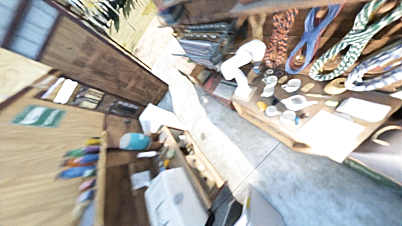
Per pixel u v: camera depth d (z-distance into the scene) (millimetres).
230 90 1598
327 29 541
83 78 2039
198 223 767
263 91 916
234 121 1820
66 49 1825
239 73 880
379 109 561
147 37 8036
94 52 1946
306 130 729
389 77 422
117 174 1124
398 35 419
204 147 1987
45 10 1551
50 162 861
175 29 1754
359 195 930
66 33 1732
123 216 885
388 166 545
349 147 605
